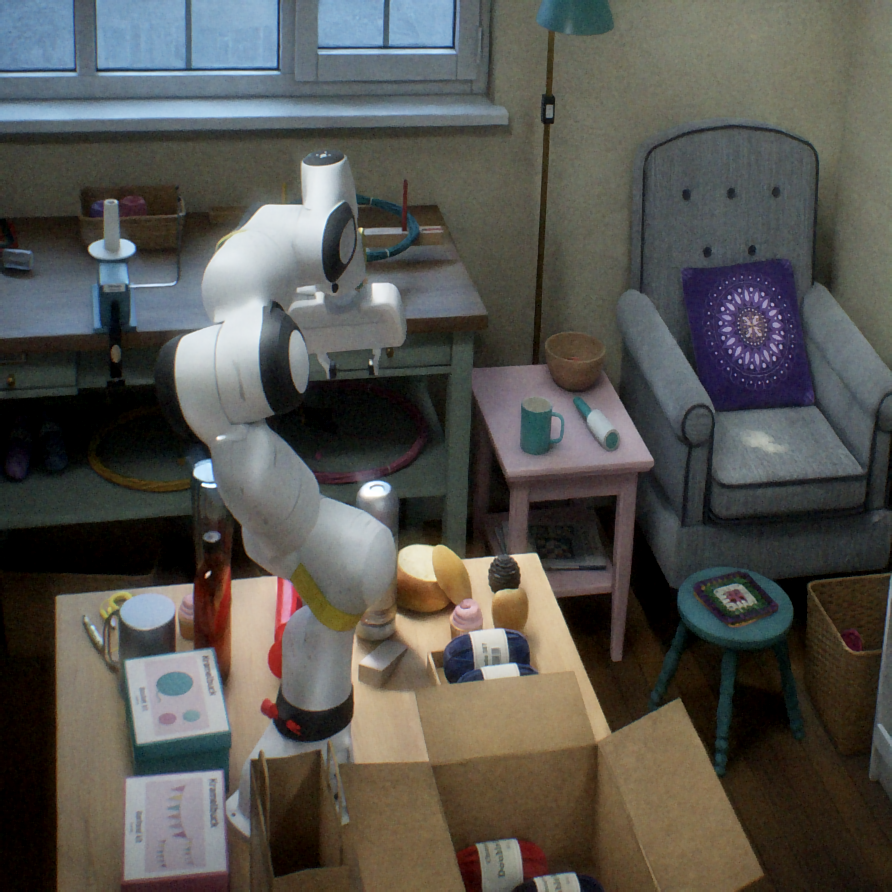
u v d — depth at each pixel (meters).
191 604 3.115
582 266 5.211
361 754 2.905
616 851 2.595
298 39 4.847
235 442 2.444
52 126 4.605
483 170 5.039
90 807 2.741
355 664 3.112
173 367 2.432
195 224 4.752
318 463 4.626
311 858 2.508
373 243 4.627
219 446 2.453
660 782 2.570
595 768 2.686
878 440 4.779
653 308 4.995
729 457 4.738
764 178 5.105
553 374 4.844
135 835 2.551
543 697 2.734
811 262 5.206
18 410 4.726
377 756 2.904
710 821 2.482
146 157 4.753
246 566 4.729
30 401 4.773
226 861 2.522
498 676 2.966
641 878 2.481
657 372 4.745
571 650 3.203
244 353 2.411
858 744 4.501
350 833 2.742
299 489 2.520
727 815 2.481
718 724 4.385
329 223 2.786
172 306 4.316
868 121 5.161
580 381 4.822
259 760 2.356
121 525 4.769
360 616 2.692
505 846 2.609
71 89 4.731
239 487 2.436
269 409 2.431
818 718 4.624
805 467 4.734
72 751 2.849
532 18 4.955
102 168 4.728
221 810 2.612
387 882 2.365
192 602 3.118
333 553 2.635
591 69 5.048
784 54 5.208
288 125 4.784
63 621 3.145
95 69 4.737
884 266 5.085
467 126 4.989
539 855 2.622
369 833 2.442
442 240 4.680
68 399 4.715
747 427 4.888
